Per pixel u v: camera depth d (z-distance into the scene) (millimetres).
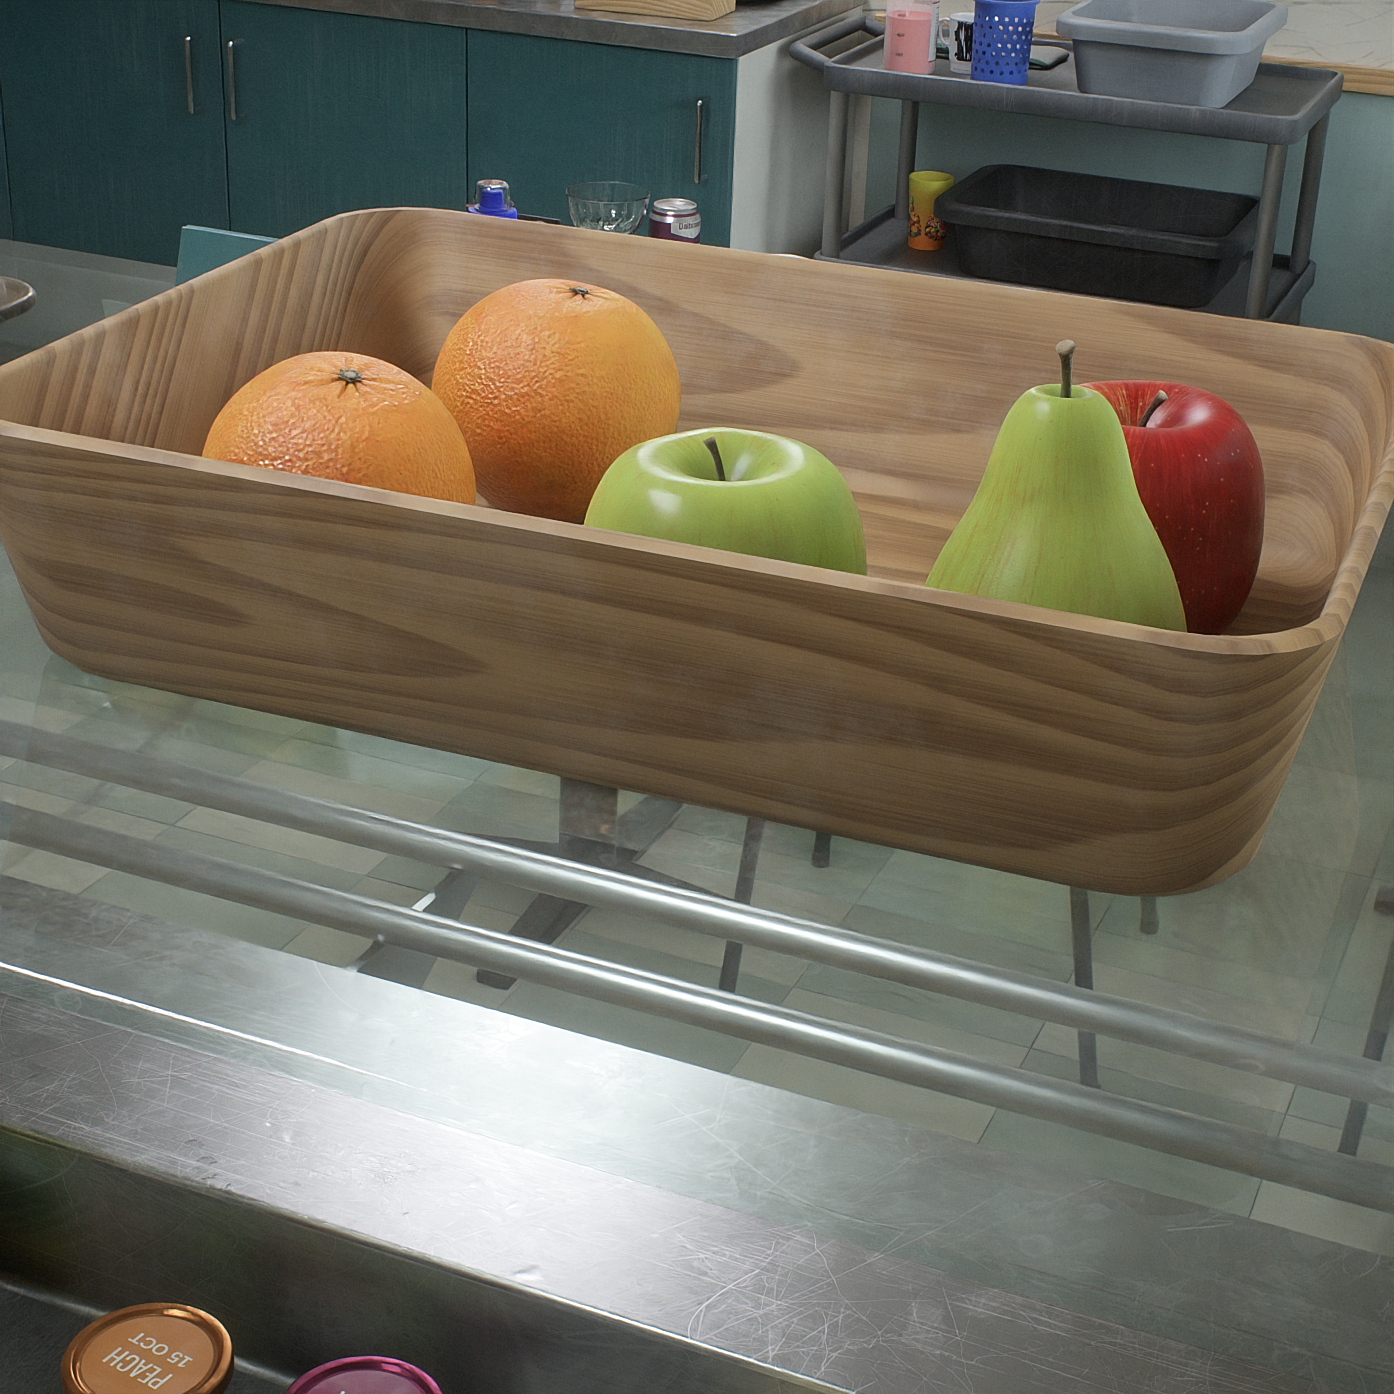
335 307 797
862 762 561
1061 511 564
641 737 582
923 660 538
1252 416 732
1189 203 4270
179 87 4412
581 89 4093
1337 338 719
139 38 4406
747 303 781
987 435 762
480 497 764
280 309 767
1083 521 564
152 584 615
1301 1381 1058
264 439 634
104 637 633
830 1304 1093
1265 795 545
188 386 722
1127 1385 1052
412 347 822
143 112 4464
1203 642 511
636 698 576
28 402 654
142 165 4510
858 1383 1047
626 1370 1088
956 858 569
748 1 4196
